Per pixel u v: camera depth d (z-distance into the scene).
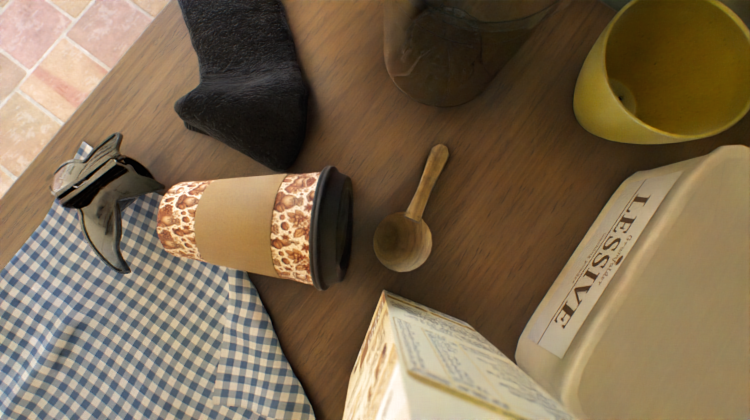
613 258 0.217
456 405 0.087
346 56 0.282
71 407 0.251
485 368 0.138
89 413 0.250
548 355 0.216
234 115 0.238
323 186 0.191
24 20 1.250
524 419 0.096
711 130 0.205
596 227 0.259
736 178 0.200
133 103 0.277
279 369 0.247
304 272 0.196
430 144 0.274
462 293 0.261
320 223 0.185
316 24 0.285
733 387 0.187
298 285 0.262
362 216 0.267
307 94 0.250
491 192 0.269
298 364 0.255
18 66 1.231
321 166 0.272
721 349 0.189
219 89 0.242
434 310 0.257
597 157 0.272
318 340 0.257
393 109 0.277
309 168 0.272
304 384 0.254
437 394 0.089
